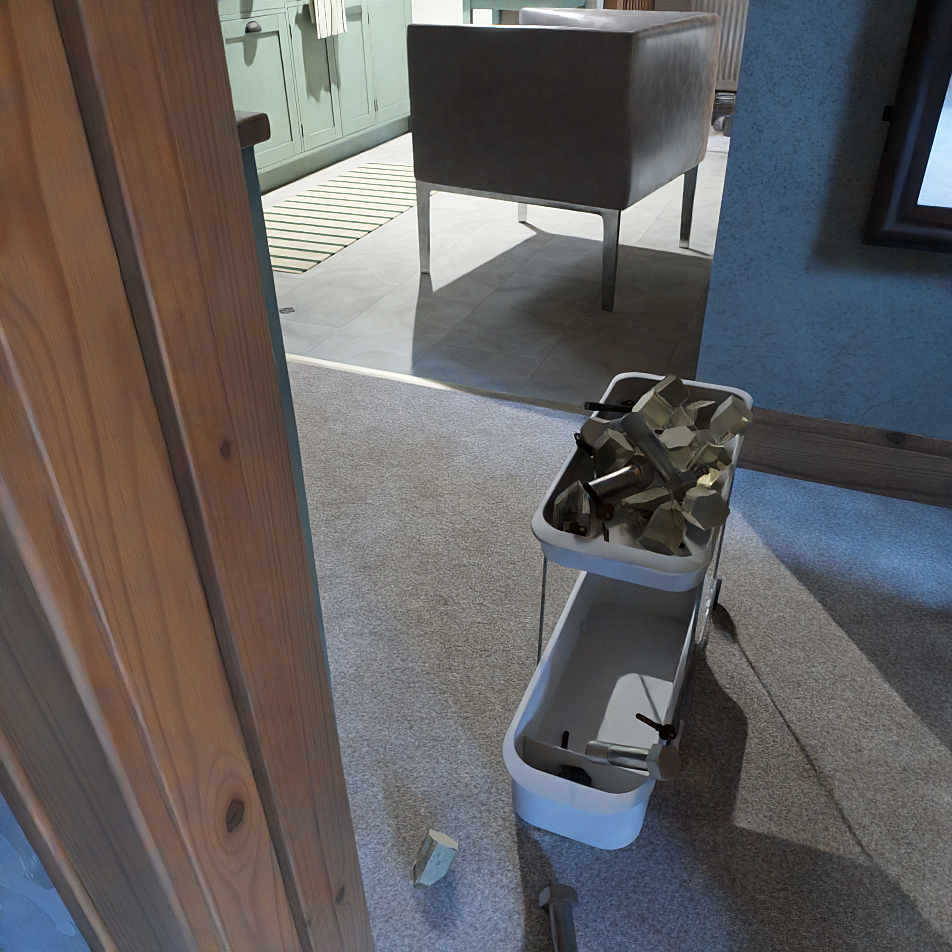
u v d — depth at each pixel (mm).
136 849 384
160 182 277
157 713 353
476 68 2198
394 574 1404
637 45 1974
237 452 349
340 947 577
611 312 2355
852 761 1068
